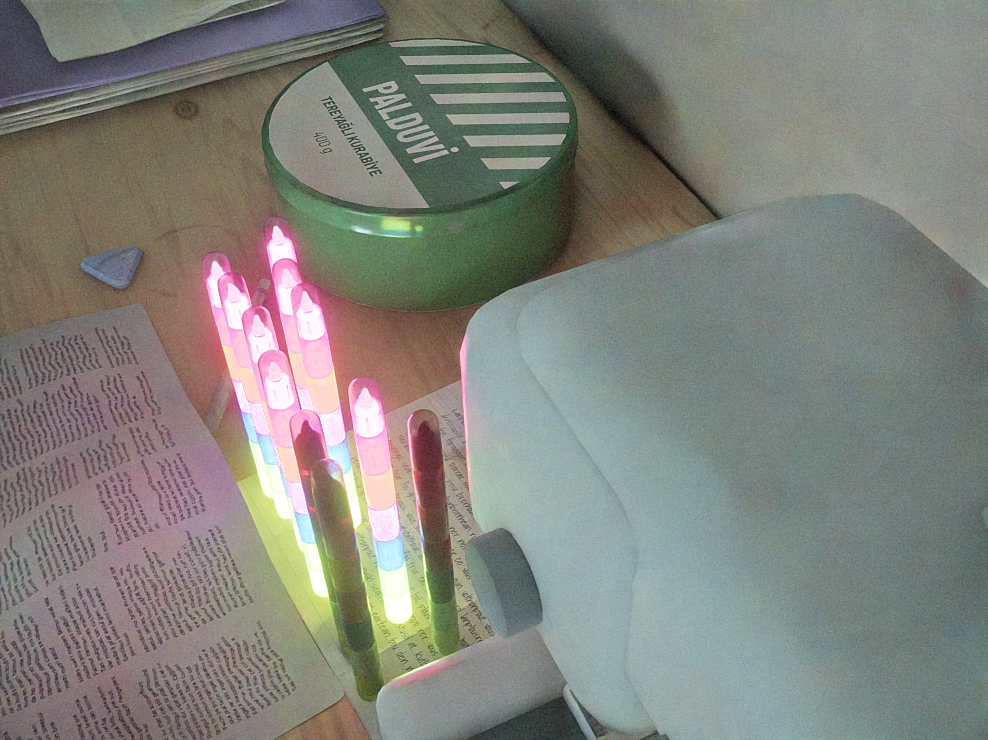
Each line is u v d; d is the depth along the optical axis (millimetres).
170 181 754
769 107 630
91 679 476
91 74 804
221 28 845
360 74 702
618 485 224
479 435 272
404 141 649
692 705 213
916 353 235
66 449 564
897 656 186
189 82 835
